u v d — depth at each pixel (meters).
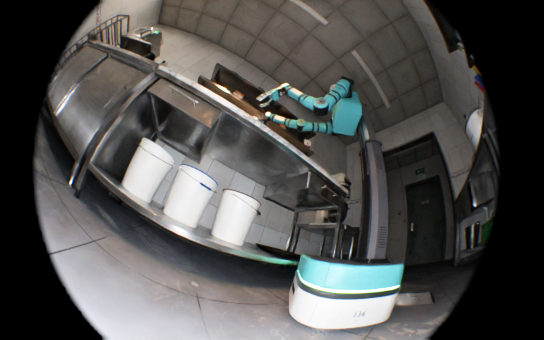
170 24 1.229
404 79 1.146
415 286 0.312
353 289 0.240
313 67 1.799
